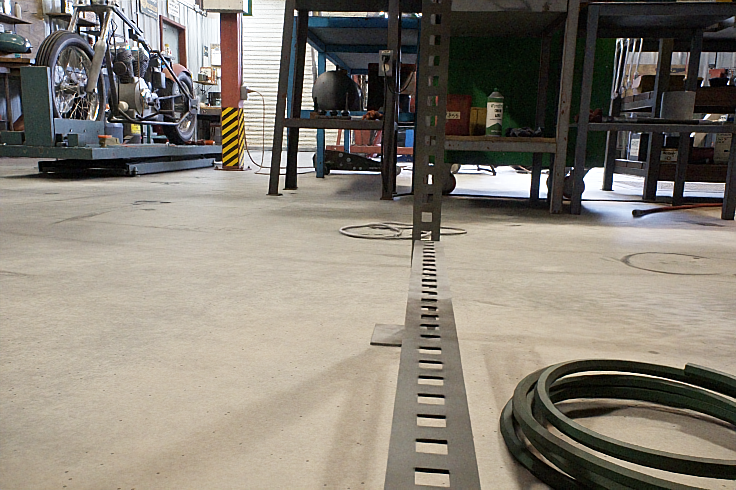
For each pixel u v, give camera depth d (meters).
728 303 1.136
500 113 2.569
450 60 3.083
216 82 11.763
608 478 0.473
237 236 1.727
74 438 0.570
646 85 3.569
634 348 0.867
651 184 3.145
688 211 2.749
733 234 2.051
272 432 0.590
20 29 6.526
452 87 3.102
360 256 1.484
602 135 3.077
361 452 0.557
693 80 2.858
